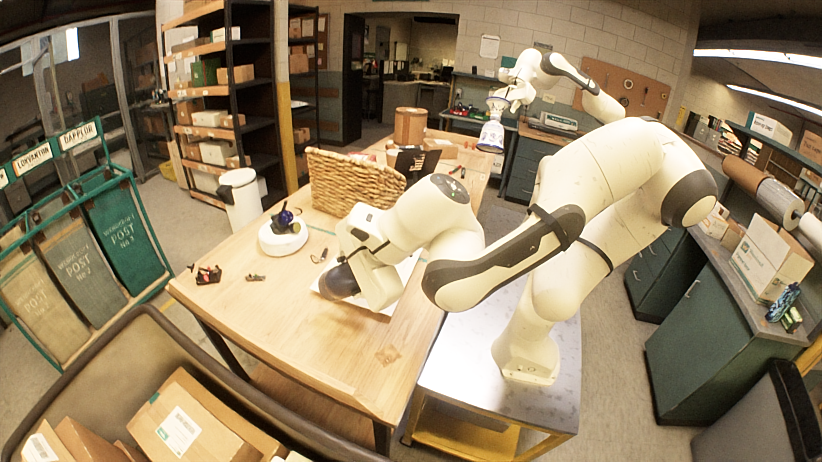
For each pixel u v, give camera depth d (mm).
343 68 3688
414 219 425
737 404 675
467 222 446
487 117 2949
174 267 1830
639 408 1168
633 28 2172
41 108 1226
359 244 540
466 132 3596
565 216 327
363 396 481
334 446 388
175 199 2694
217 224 2377
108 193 1092
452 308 401
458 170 1601
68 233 860
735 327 732
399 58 9643
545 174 375
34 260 641
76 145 1013
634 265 1931
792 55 845
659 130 337
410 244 461
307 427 407
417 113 1742
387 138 2022
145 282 1444
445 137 2060
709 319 934
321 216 1085
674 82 2251
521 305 653
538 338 641
